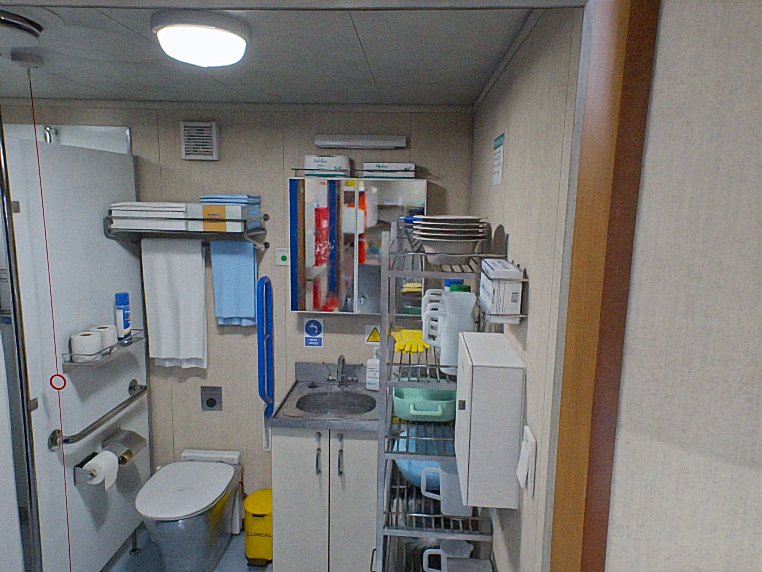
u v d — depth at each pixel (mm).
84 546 2311
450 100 2375
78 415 2228
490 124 1914
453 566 1549
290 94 2303
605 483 653
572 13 922
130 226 2343
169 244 2553
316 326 2692
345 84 2069
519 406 1208
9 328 2799
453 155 2512
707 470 656
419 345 1841
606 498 656
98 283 2333
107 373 2423
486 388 1207
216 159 2547
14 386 2850
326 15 1281
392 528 1626
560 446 660
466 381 1252
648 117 595
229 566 2639
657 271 621
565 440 656
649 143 599
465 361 1288
